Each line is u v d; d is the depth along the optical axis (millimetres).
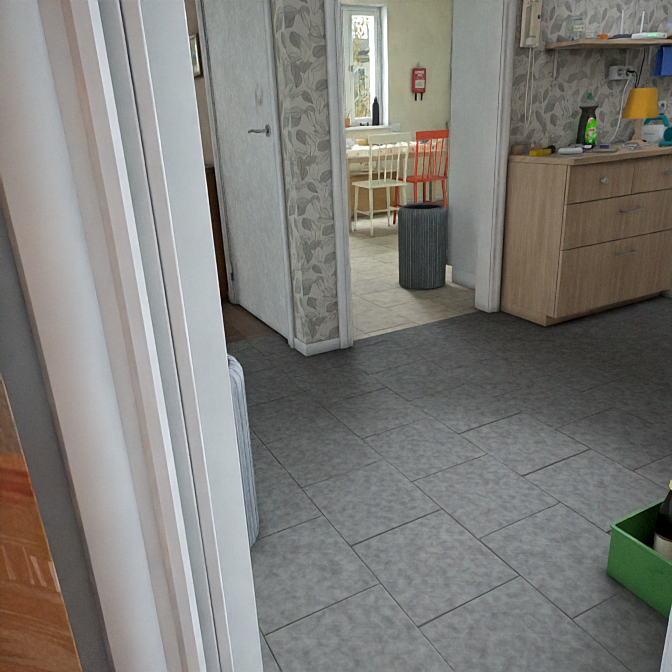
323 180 2578
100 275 330
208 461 500
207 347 468
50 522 368
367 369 2616
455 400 2303
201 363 471
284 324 2978
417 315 3278
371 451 1983
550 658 1221
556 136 3136
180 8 391
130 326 343
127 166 329
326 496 1761
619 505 1667
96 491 357
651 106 3092
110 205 319
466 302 3457
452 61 3464
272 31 2418
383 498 1740
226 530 527
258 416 2253
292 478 1857
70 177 308
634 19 3157
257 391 2458
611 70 3165
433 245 3639
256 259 3149
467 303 3438
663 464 1845
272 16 2391
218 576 442
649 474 1799
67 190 307
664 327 2937
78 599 391
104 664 415
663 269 3242
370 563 1495
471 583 1418
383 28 6430
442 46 6755
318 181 2568
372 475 1852
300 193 2544
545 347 2763
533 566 1461
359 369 2621
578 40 2762
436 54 6748
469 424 2124
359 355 2771
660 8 3221
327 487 1804
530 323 3078
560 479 1793
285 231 2696
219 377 480
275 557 1529
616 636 1266
